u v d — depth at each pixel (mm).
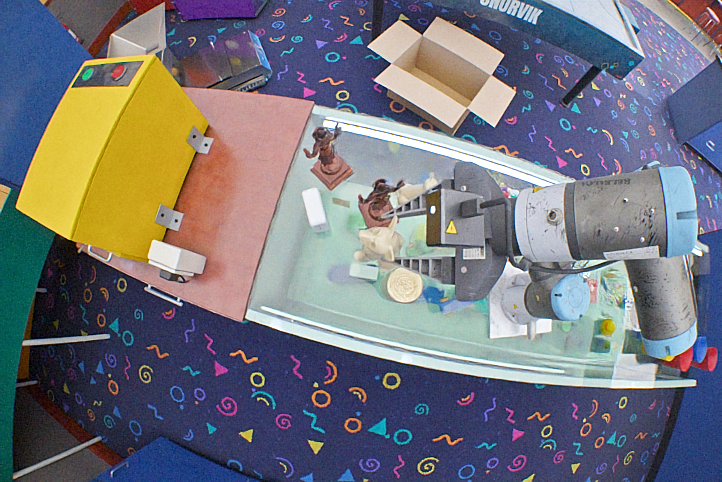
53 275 1575
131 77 451
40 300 1528
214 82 1677
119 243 528
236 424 1409
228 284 676
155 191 618
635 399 1370
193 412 1415
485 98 1478
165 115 574
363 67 1888
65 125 437
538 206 196
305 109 775
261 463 1356
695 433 950
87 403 1377
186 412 1413
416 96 1465
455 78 1739
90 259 1606
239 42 1774
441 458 1364
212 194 724
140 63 458
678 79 2067
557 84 1897
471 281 254
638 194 134
